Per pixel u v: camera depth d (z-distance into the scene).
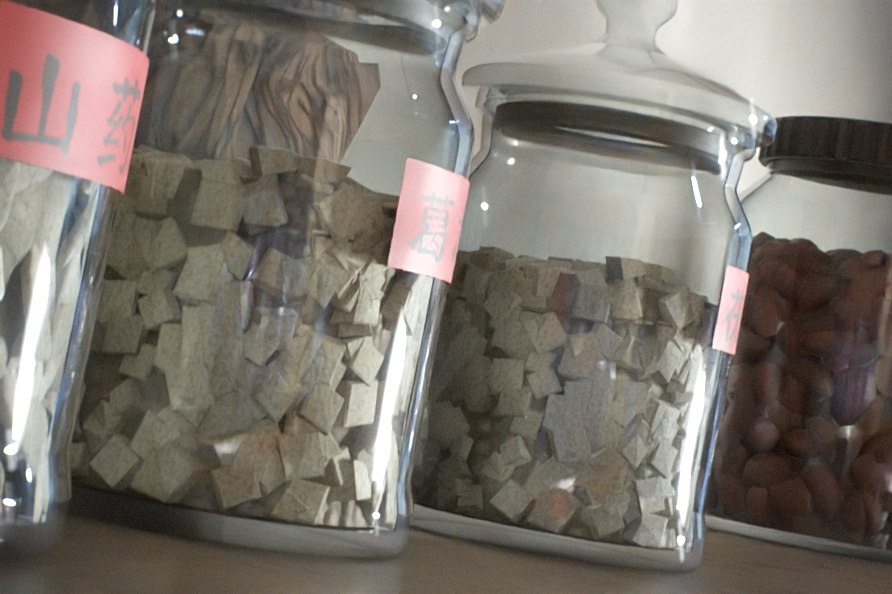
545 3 1.354
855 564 0.909
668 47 1.601
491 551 0.611
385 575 0.482
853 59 2.169
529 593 0.500
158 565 0.420
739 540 0.937
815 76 2.034
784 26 1.902
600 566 0.629
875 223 2.388
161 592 0.377
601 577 0.588
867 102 2.259
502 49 1.299
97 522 0.488
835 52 2.094
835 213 2.197
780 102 1.928
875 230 2.393
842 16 2.098
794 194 2.026
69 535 0.448
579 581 0.561
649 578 0.616
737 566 0.747
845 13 2.108
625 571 0.626
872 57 2.249
